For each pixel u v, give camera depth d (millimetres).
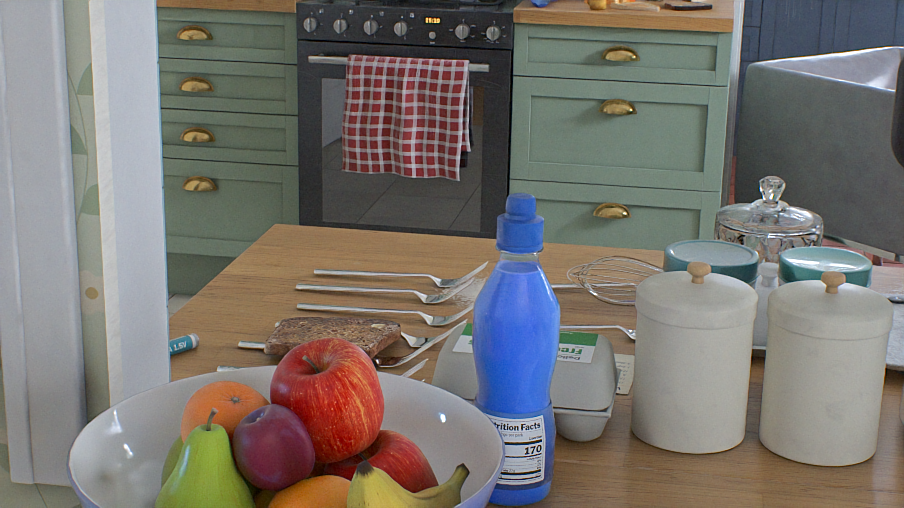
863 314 1150
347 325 1420
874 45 6020
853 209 3998
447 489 959
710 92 3867
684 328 1170
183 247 4270
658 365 1190
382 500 850
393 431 999
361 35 3975
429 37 3943
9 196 1052
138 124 1122
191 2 4033
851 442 1177
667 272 1242
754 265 1287
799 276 1268
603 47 3892
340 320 1433
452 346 1231
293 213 4177
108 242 1082
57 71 1022
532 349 1065
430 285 1611
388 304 1547
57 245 1059
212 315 1502
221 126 4150
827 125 4026
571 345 1238
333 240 1771
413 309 1533
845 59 4408
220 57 4085
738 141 4310
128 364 1137
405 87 3908
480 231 4066
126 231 1114
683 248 1322
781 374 1182
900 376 1377
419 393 1082
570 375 1195
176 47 4099
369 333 1396
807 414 1173
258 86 4097
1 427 1129
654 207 3990
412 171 3974
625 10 3889
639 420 1221
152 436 1052
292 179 4148
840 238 4075
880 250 3967
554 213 4046
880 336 1161
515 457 1087
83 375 1098
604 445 1213
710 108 3879
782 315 1169
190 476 913
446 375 1214
